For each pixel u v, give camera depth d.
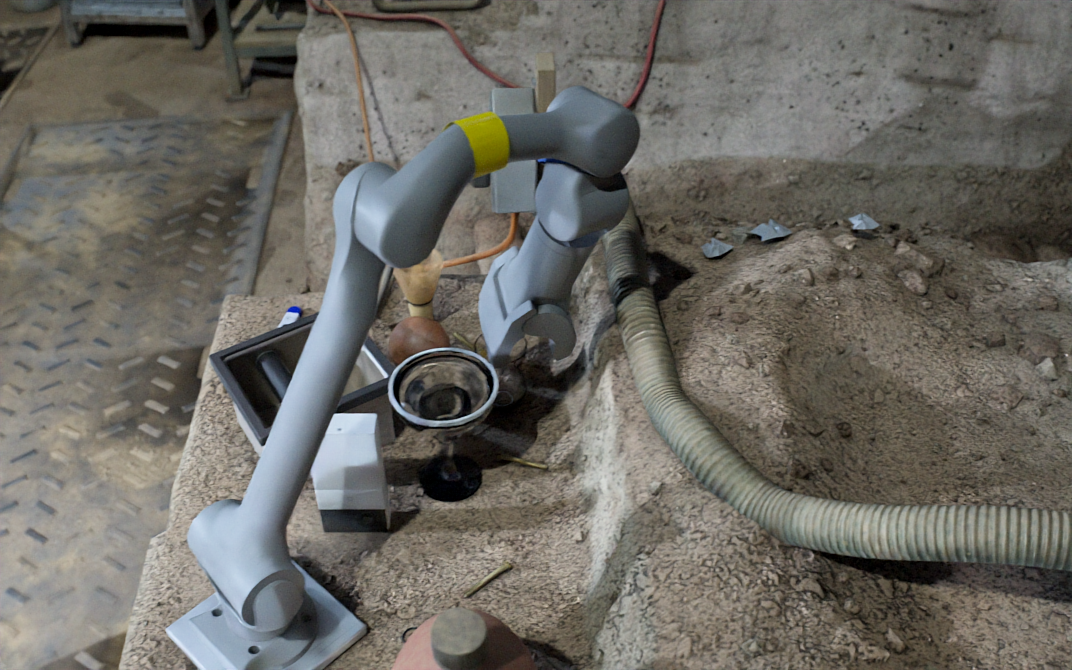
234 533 0.963
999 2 1.991
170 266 2.947
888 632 0.930
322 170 2.205
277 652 1.018
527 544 1.157
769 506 0.985
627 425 1.124
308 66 2.087
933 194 2.181
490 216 2.258
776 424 1.073
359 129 2.160
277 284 2.890
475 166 0.902
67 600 2.117
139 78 3.793
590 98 0.990
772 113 2.135
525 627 1.077
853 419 1.156
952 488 1.089
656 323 1.170
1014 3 1.990
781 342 1.147
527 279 1.111
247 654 1.005
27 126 3.554
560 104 1.000
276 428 0.939
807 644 0.910
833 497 1.039
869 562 1.000
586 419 1.217
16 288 2.881
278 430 0.937
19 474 2.371
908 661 0.922
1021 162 2.135
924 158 2.154
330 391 0.923
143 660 1.040
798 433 1.073
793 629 0.922
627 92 2.099
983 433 1.148
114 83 3.770
